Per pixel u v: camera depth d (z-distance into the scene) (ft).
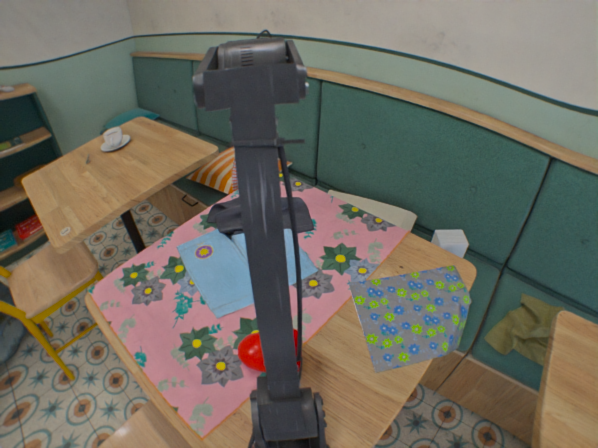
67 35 5.431
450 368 3.208
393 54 3.353
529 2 2.165
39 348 4.183
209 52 0.884
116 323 2.028
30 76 5.233
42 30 5.094
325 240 2.671
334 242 2.652
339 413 1.610
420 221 3.998
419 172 3.702
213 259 2.510
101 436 3.290
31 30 4.984
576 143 2.471
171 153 3.886
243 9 4.268
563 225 2.734
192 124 6.270
